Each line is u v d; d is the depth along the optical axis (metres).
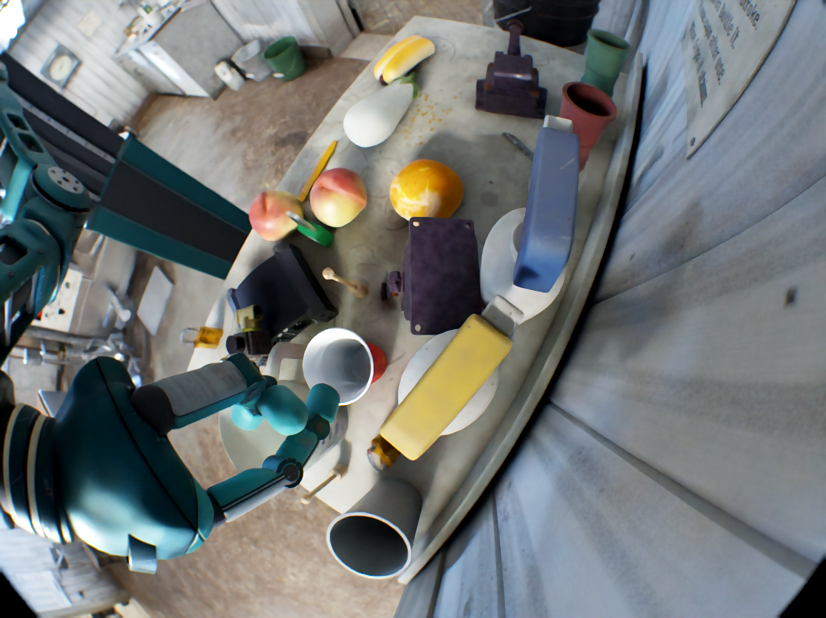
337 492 0.378
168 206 0.632
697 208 0.139
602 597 0.058
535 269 0.154
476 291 0.306
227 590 1.124
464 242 0.313
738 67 0.081
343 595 1.040
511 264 0.218
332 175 0.401
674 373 0.112
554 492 0.164
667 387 0.112
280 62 1.658
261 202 0.419
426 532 0.335
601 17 0.748
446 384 0.133
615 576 0.062
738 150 0.094
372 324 0.423
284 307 0.397
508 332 0.136
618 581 0.059
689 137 0.163
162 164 0.572
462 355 0.133
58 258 0.129
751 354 0.062
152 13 1.104
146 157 0.521
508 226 0.233
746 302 0.074
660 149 0.237
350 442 0.392
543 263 0.147
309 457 0.159
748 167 0.084
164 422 0.080
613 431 0.142
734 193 0.097
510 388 0.367
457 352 0.134
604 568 0.072
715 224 0.113
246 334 0.352
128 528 0.053
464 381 0.131
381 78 0.501
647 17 0.384
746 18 0.053
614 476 0.115
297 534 1.172
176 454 0.086
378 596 1.014
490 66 0.420
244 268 0.490
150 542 0.057
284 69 1.729
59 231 0.134
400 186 0.402
